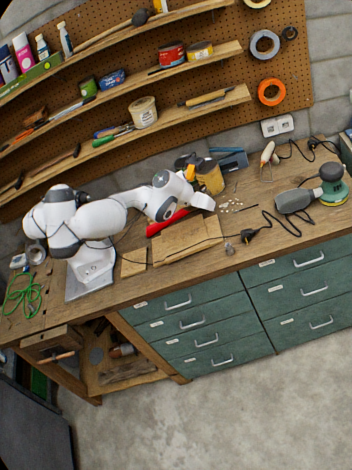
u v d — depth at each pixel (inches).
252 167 64.04
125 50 41.89
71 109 39.14
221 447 62.54
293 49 54.33
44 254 50.45
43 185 48.51
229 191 60.00
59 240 30.82
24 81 31.63
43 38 32.58
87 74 41.03
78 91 41.97
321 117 68.16
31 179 42.90
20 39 28.75
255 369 74.58
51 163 44.14
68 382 55.27
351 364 75.27
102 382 62.74
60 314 43.48
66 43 33.50
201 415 66.92
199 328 58.33
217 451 61.88
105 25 37.37
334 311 70.95
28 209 49.36
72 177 51.06
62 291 46.39
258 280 55.58
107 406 65.68
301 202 54.65
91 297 45.85
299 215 55.13
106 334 71.92
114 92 40.58
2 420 35.02
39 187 48.23
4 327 40.64
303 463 61.08
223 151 59.89
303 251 54.98
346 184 57.81
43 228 30.85
